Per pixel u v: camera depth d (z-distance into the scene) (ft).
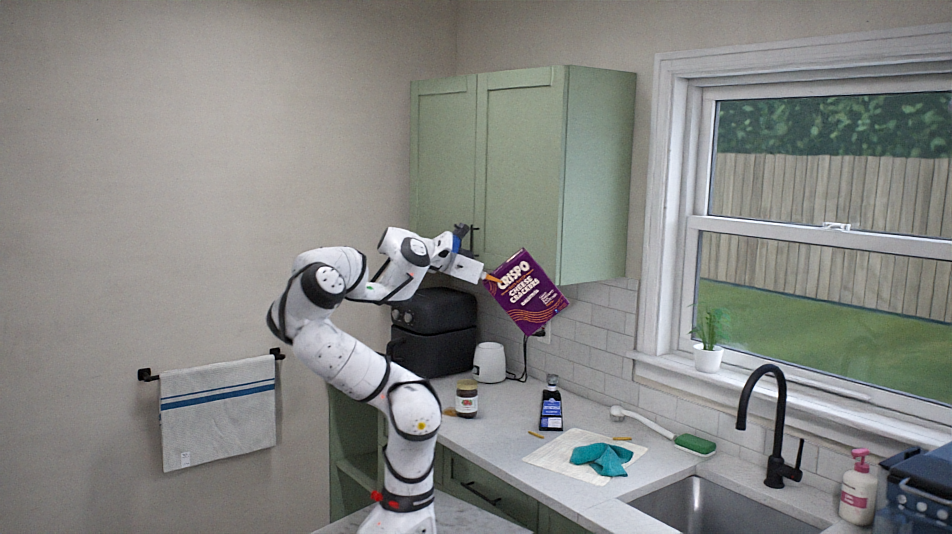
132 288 8.030
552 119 7.267
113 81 7.629
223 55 8.280
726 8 6.840
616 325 8.199
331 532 5.645
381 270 6.346
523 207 7.759
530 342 9.401
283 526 9.596
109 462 8.137
